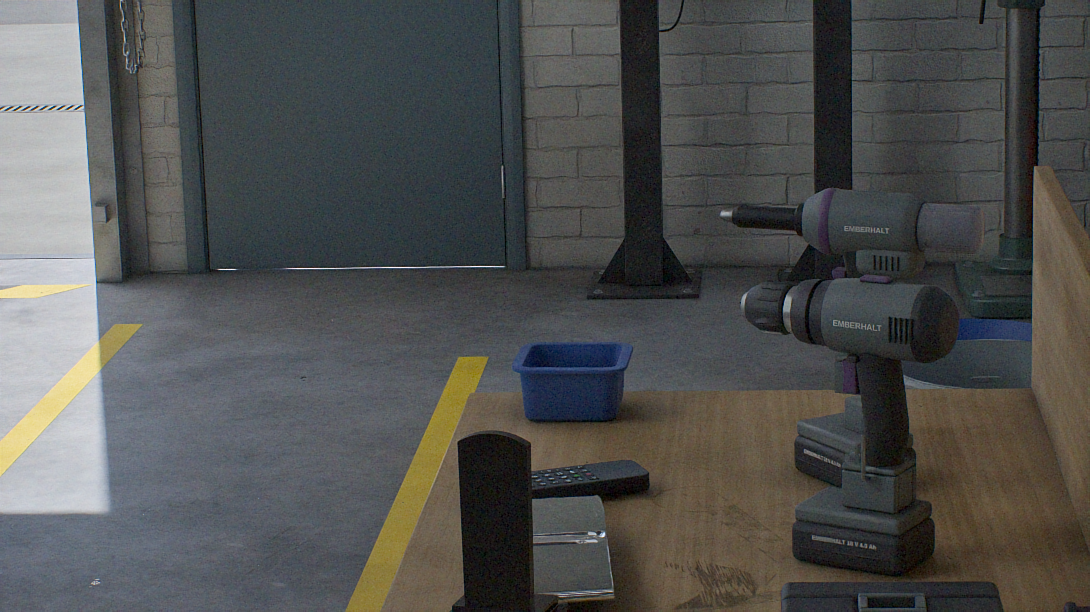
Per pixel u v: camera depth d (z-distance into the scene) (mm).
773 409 2900
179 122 7770
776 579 2369
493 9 7643
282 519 5579
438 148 7744
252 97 7753
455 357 6834
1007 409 2873
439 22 7663
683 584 2363
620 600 2328
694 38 7615
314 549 5384
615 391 2862
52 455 6084
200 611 5050
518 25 7632
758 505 2575
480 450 2072
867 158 7653
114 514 5645
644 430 2835
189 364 6843
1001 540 2454
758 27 7594
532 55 7661
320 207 7810
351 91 7727
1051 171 2866
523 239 7768
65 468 5981
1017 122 7269
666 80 7648
